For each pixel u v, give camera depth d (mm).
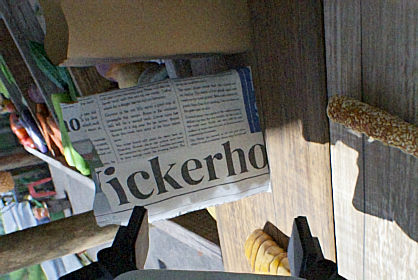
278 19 286
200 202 322
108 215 347
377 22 224
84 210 6016
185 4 281
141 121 285
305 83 283
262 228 389
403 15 210
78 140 329
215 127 316
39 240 822
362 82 244
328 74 264
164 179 302
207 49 304
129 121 280
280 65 299
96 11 252
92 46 258
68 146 1132
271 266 339
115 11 257
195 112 305
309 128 293
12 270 816
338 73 257
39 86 1146
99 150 273
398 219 252
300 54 278
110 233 901
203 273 182
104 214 345
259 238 361
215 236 561
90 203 5460
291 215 343
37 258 829
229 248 461
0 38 1436
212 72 379
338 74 257
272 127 329
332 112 248
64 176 6629
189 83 303
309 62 274
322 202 305
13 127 2186
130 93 282
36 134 1710
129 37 267
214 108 314
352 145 265
